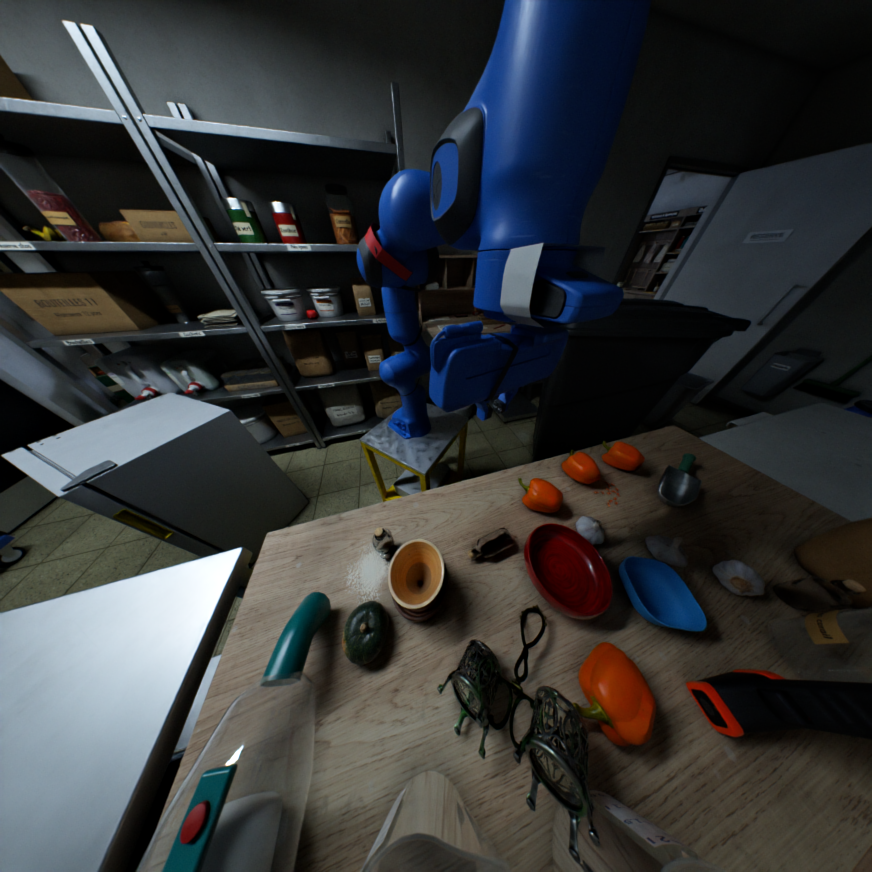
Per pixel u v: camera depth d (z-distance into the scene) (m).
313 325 1.263
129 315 1.096
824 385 1.753
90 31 0.628
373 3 0.940
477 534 0.469
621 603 0.374
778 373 1.866
